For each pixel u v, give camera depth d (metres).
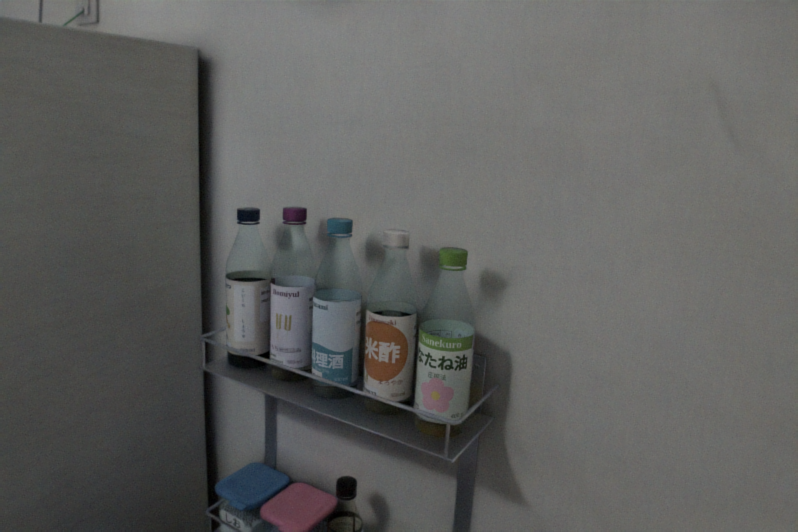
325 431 0.973
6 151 0.717
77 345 0.844
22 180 0.740
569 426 0.747
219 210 1.021
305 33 0.864
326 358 0.808
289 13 0.874
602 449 0.728
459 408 0.730
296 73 0.885
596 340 0.711
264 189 0.957
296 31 0.872
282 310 0.846
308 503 0.938
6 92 0.704
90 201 0.828
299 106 0.892
